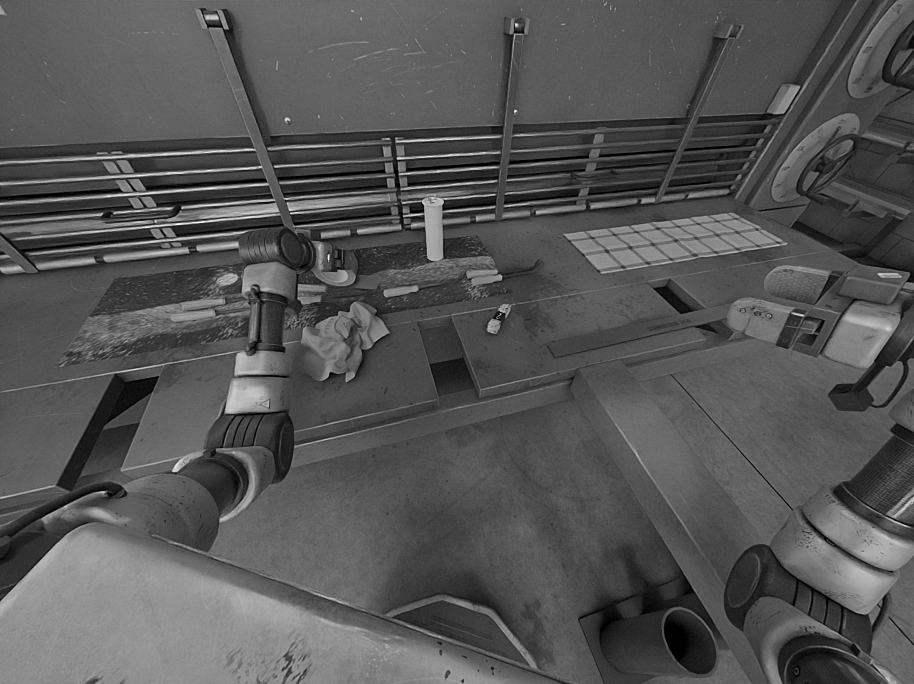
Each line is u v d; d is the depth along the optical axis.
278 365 0.493
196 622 0.095
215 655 0.091
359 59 0.734
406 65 0.764
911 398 0.299
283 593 0.103
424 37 0.739
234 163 0.834
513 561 1.155
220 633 0.094
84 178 0.720
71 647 0.091
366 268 0.895
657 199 1.188
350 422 0.590
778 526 1.260
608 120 0.983
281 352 0.503
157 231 0.838
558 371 0.673
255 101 0.734
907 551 0.300
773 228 1.134
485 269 0.879
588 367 0.682
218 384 0.624
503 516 1.253
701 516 0.492
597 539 1.210
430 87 0.806
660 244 1.028
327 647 0.093
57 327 0.711
